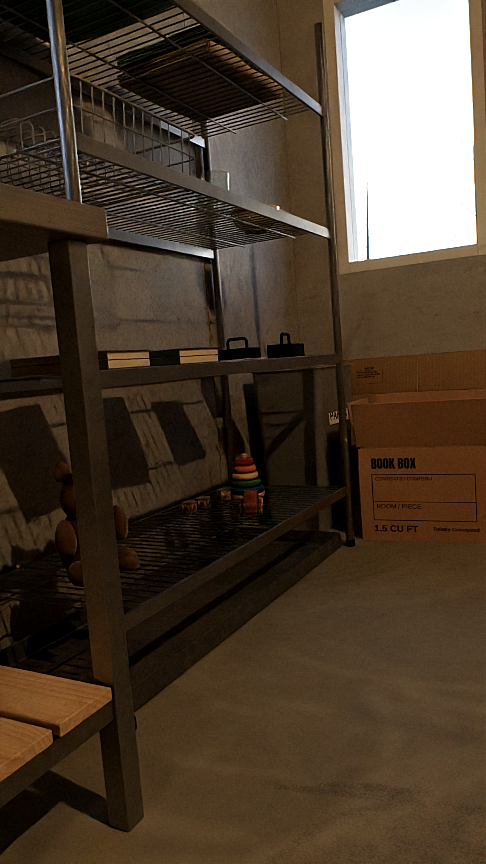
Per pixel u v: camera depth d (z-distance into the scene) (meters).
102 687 0.876
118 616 0.890
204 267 2.254
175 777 1.017
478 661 1.312
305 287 2.896
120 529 1.418
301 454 2.359
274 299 2.725
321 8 2.709
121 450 1.850
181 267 2.130
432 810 0.899
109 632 0.873
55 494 1.626
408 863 0.810
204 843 0.871
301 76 2.784
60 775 1.045
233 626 1.537
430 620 1.529
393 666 1.320
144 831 0.903
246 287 2.513
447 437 2.080
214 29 1.462
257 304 2.591
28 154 1.143
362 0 2.674
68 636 1.588
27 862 0.862
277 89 1.868
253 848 0.855
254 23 2.611
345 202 2.768
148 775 1.027
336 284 2.083
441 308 2.641
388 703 1.182
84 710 0.829
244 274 2.501
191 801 0.957
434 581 1.783
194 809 0.940
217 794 0.968
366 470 2.205
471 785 0.944
